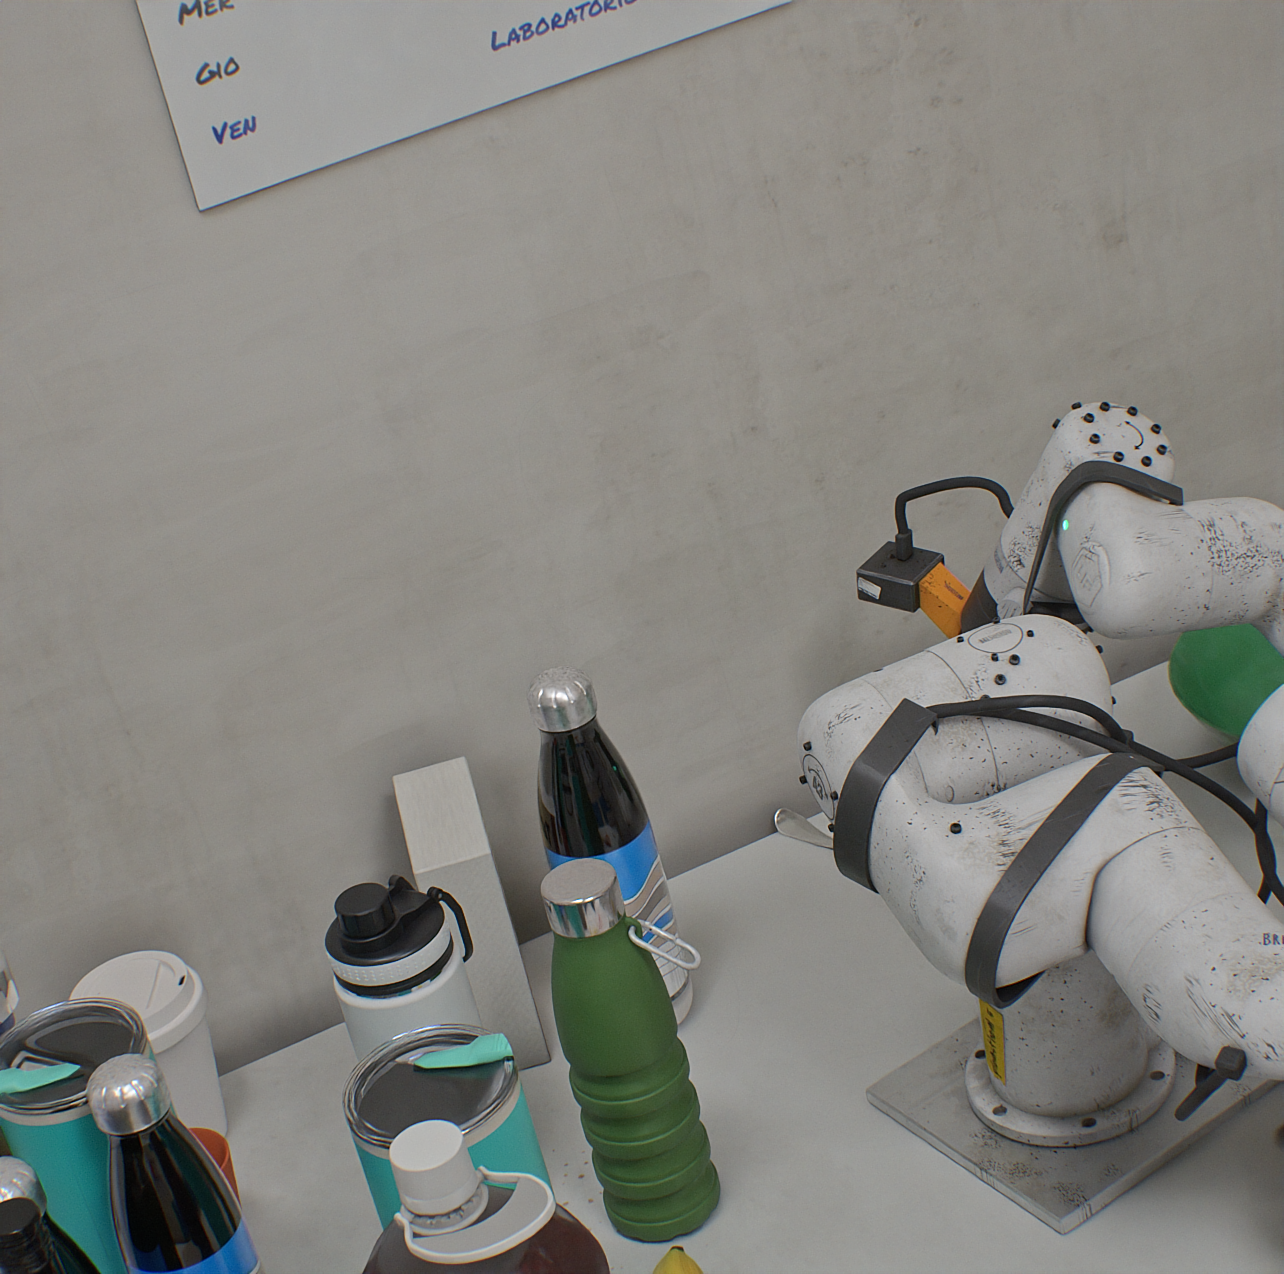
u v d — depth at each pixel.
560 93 1.798
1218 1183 1.669
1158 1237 1.642
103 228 1.712
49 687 1.815
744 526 1.979
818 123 1.879
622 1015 1.638
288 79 1.719
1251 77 2.003
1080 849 1.501
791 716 2.058
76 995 1.844
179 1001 1.822
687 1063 1.689
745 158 1.868
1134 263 2.024
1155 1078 1.733
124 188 1.708
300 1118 1.897
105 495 1.779
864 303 1.948
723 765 2.050
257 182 1.736
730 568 1.987
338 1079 1.924
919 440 2.009
